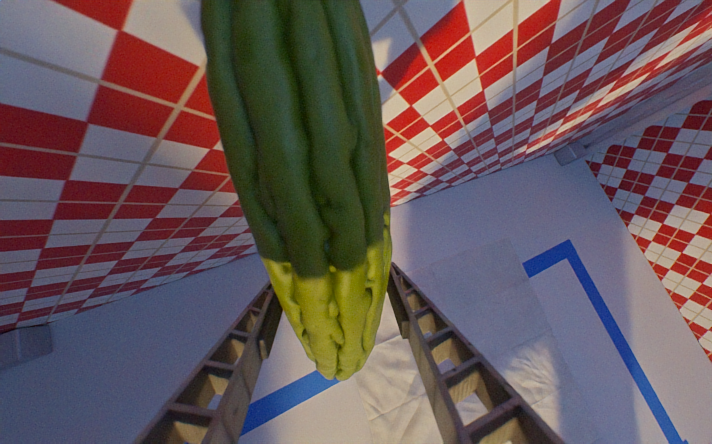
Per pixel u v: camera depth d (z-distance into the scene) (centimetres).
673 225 47.3
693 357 48.0
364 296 6.5
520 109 24.5
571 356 43.3
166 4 7.0
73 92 8.2
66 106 8.5
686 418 44.1
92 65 7.7
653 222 49.8
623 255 51.7
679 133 42.9
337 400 34.8
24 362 29.5
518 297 44.4
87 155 10.6
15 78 7.3
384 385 36.4
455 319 41.0
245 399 5.4
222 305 35.3
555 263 47.9
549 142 44.4
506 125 27.3
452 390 5.1
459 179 44.6
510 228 48.2
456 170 37.6
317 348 8.1
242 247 32.5
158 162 12.6
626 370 44.5
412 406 36.2
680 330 49.1
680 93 39.5
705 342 48.4
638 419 42.4
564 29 15.1
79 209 13.6
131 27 7.2
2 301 20.5
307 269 5.1
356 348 8.8
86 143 10.1
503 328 42.2
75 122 9.1
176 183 14.7
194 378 5.3
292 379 34.5
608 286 48.8
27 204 11.9
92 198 13.2
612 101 34.7
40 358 30.1
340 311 6.5
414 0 9.7
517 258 46.5
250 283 36.8
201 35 8.1
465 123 22.6
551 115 30.1
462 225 46.4
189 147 12.4
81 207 13.5
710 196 42.0
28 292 20.8
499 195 49.9
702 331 48.3
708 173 41.4
